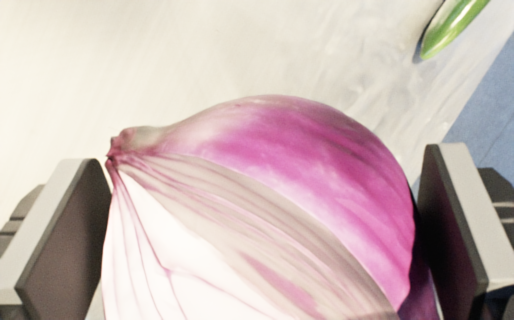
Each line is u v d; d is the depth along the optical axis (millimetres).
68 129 269
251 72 306
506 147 2033
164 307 105
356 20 324
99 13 249
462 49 384
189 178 96
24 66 244
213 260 109
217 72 295
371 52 343
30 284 82
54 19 241
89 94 265
